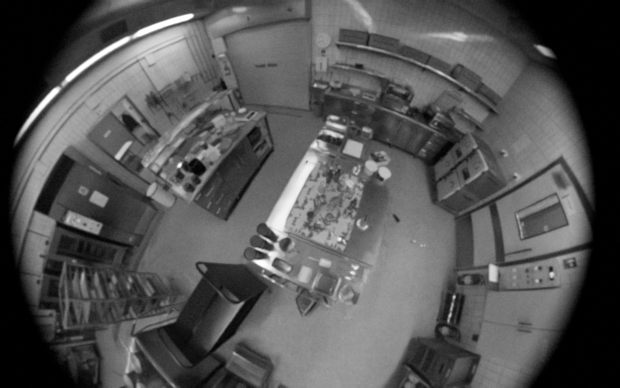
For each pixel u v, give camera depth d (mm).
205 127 2018
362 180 1232
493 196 1082
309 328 1442
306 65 2269
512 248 612
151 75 1371
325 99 2374
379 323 1388
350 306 1540
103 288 488
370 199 1147
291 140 2885
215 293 927
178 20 871
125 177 1803
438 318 1210
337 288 920
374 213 1090
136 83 1185
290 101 3325
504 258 691
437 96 1600
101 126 1727
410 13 675
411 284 1569
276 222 1164
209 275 1041
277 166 2574
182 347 640
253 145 2136
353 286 917
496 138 998
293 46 1929
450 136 1730
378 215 1080
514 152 675
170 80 1831
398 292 1547
